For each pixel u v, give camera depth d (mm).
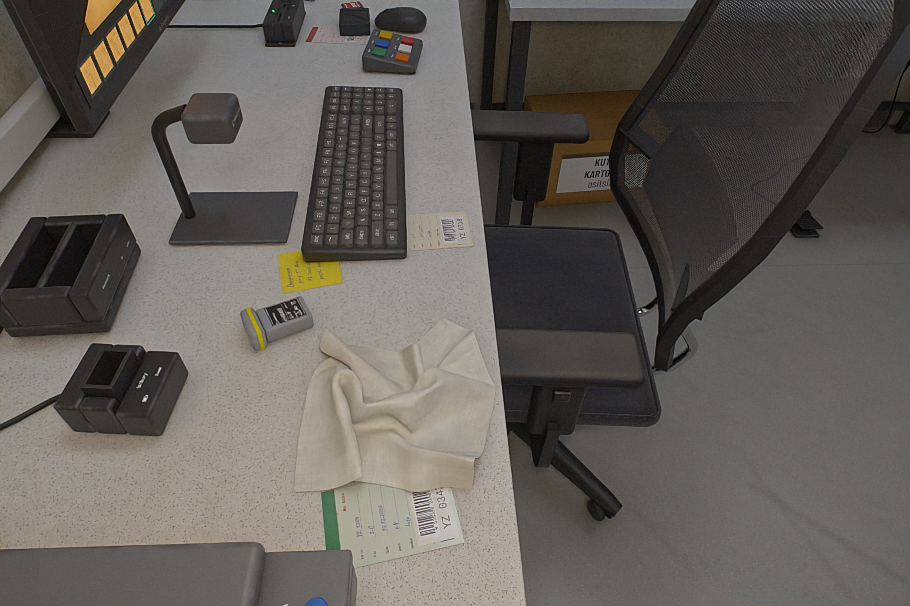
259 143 955
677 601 1188
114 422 571
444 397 597
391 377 637
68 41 602
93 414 562
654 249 1036
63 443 586
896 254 1912
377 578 505
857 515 1316
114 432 585
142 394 577
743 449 1423
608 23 2126
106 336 679
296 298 695
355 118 969
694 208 889
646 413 958
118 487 556
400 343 679
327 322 699
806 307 1745
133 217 824
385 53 1118
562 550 1253
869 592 1206
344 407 568
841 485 1364
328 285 741
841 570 1235
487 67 2156
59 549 432
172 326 691
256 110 1025
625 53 2209
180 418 607
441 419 605
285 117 1011
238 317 702
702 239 836
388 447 568
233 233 792
